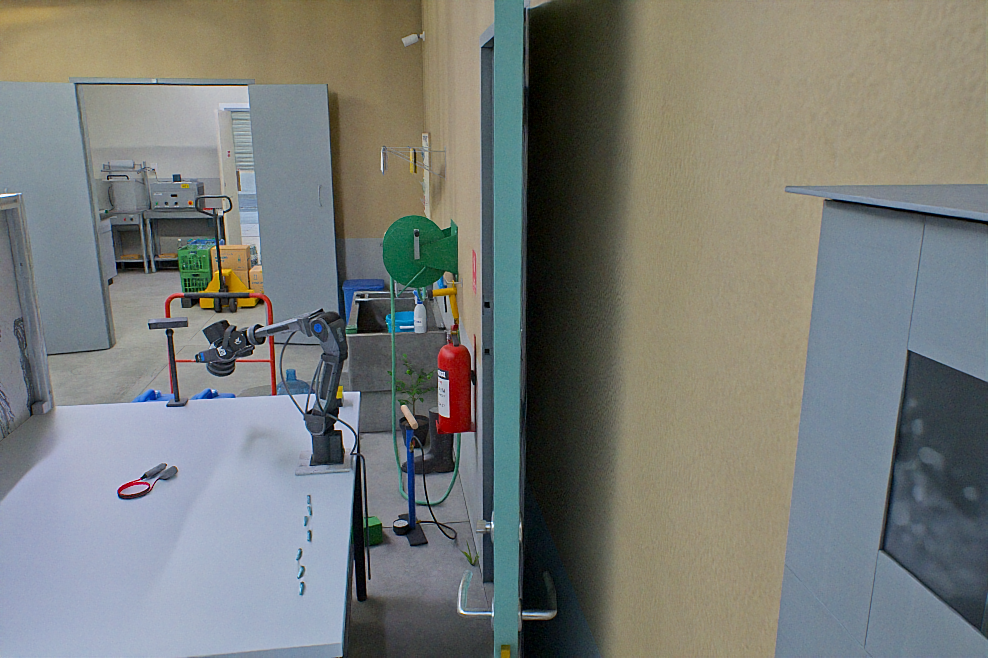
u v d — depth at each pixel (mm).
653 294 969
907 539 406
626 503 1113
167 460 2172
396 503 3685
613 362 1154
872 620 328
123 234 9986
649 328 987
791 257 634
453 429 3040
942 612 285
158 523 1821
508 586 1155
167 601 1518
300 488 2001
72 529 1794
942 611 285
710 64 777
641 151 994
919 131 477
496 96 977
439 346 4470
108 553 1691
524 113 1780
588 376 1304
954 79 446
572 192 1368
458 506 3655
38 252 5932
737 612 758
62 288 6056
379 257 6485
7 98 5625
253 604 1508
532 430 1848
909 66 484
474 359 3040
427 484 3885
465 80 3048
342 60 6053
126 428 2408
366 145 6241
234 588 1561
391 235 3596
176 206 9564
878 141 517
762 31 669
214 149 9892
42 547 1716
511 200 1009
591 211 1246
